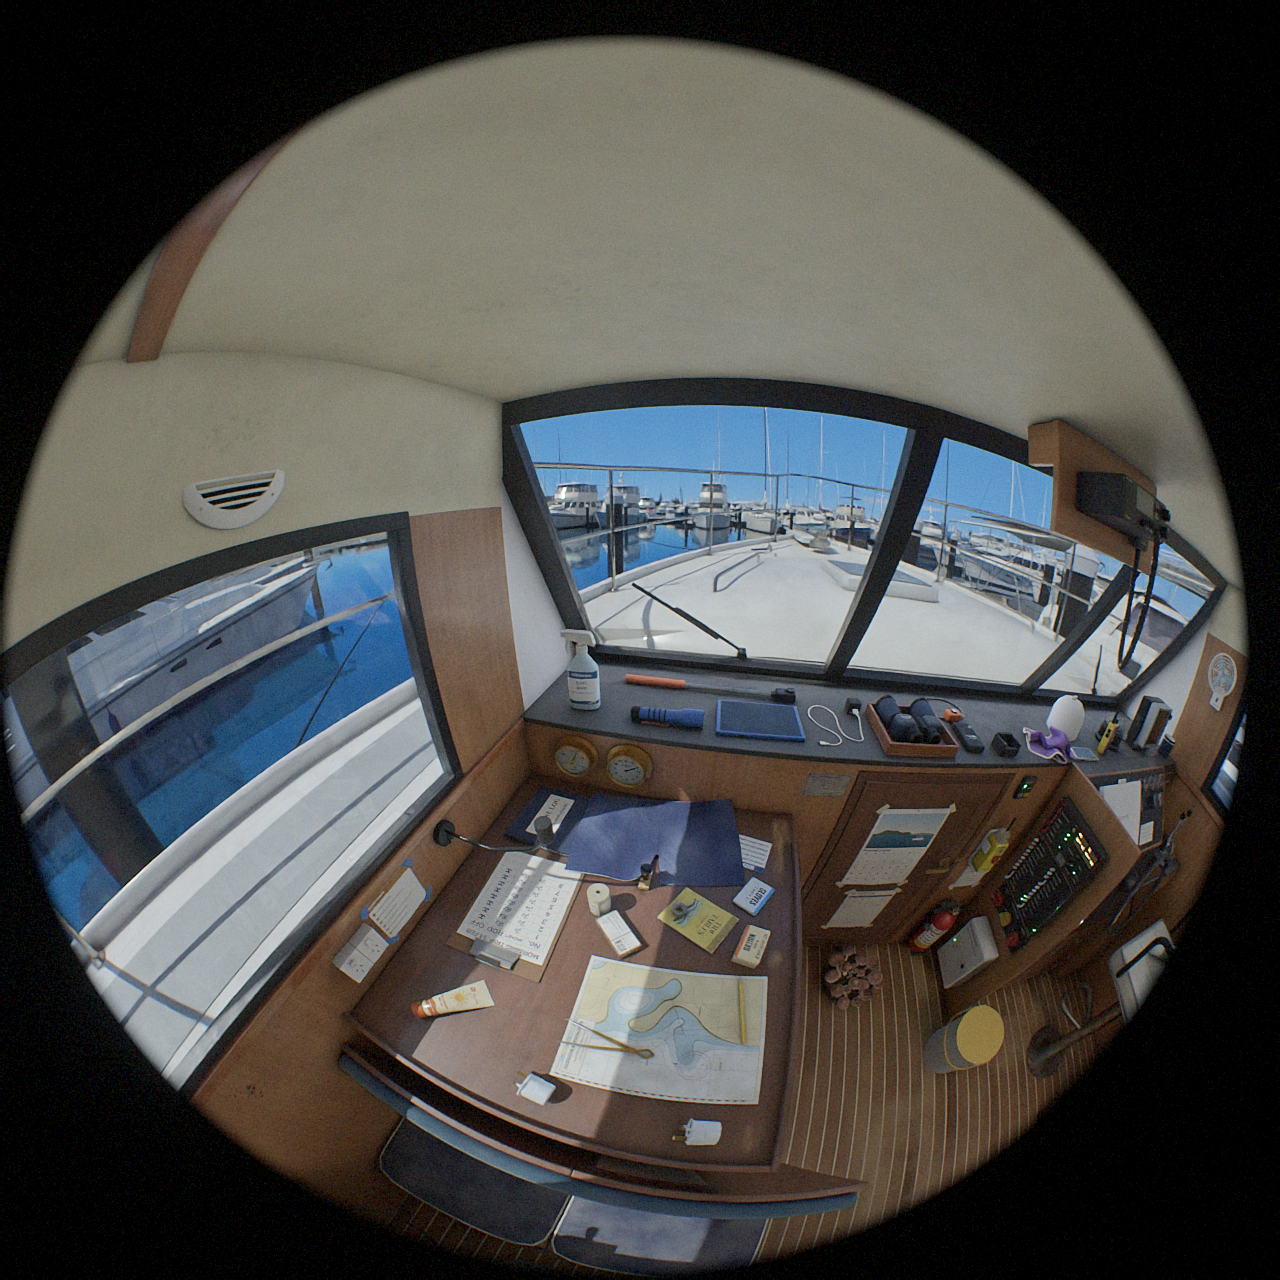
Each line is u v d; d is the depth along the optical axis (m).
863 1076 0.554
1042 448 0.279
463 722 0.814
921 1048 0.555
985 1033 0.377
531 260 0.198
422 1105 0.245
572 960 0.582
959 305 0.141
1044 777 0.633
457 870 0.782
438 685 0.723
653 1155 0.198
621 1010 0.476
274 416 0.253
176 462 0.155
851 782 0.852
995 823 0.746
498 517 0.859
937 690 1.096
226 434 0.202
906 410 0.459
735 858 0.813
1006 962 0.514
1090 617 0.555
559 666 1.315
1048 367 0.134
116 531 0.108
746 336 0.360
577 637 1.025
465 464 0.679
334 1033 0.305
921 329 0.215
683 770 0.983
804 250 0.158
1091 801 0.437
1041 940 0.412
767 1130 0.214
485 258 0.182
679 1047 0.398
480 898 0.704
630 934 0.623
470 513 0.754
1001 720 0.862
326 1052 0.262
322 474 0.379
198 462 0.184
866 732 0.919
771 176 0.081
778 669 1.247
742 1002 0.466
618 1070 0.359
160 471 0.139
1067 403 0.166
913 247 0.100
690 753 0.954
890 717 0.884
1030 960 0.409
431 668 0.694
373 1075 0.273
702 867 0.796
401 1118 0.315
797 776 0.891
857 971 0.929
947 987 0.698
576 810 0.978
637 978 0.541
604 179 0.102
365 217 0.082
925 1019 0.671
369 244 0.113
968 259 0.078
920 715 0.878
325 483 0.393
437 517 0.656
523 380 0.538
